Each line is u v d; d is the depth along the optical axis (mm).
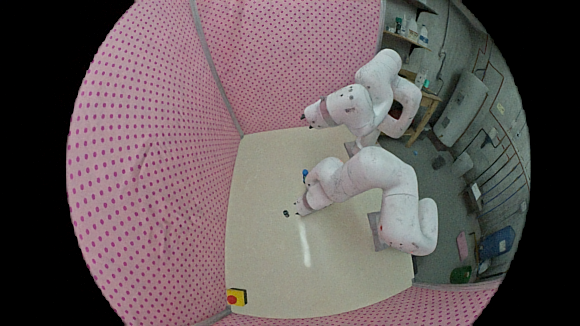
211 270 360
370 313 260
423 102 973
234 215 588
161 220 224
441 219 1013
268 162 745
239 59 477
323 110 277
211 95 509
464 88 676
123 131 122
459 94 803
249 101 685
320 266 451
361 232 510
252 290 398
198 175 424
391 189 220
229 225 560
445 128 1273
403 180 205
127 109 122
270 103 717
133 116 146
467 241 705
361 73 238
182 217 308
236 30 353
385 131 490
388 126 466
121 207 109
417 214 174
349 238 502
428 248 179
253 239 525
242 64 502
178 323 96
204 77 432
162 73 206
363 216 547
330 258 465
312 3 284
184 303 168
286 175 692
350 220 544
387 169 203
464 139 1135
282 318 326
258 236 532
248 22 333
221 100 607
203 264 333
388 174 204
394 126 445
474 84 475
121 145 120
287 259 475
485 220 595
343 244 492
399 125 404
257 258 479
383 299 325
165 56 190
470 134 979
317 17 343
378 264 421
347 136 817
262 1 258
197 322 158
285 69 558
